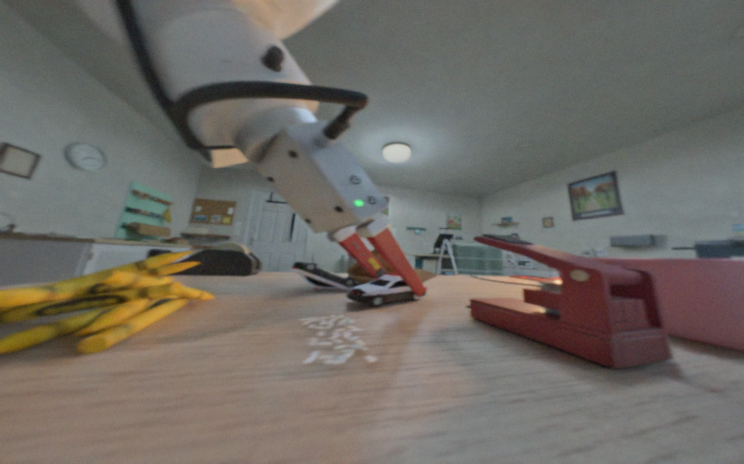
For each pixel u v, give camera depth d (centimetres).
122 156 185.7
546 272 233.8
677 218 184.7
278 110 13.1
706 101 157.9
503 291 27.7
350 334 9.9
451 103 169.9
